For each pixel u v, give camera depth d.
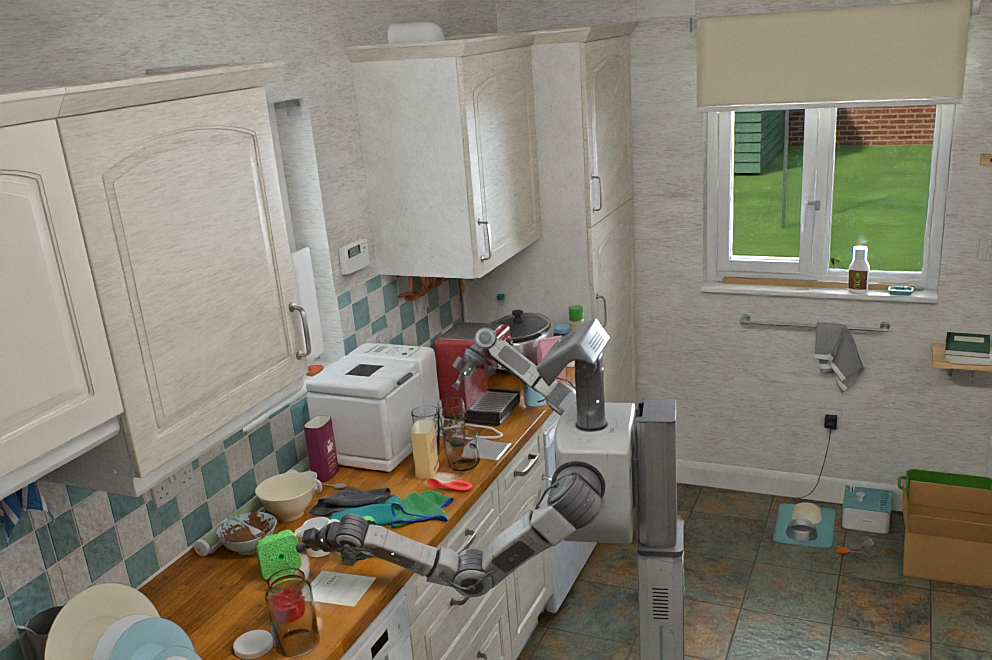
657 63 3.847
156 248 1.866
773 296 3.999
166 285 1.898
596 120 3.508
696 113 3.857
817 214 3.882
